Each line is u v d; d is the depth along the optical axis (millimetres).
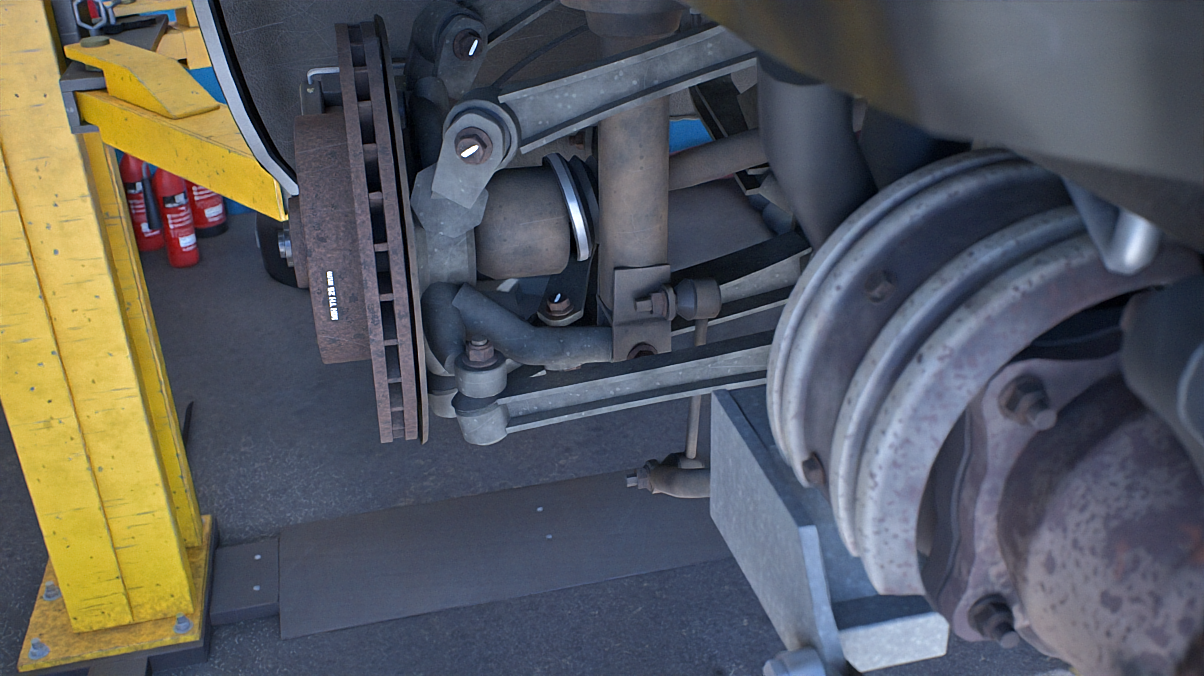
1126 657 345
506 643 2563
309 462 3251
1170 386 261
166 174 4383
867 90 247
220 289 4341
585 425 3380
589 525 2886
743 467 545
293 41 1256
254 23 1220
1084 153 209
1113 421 378
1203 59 185
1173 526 341
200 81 4777
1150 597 337
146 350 2556
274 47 1245
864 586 510
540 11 986
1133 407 379
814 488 528
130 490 2412
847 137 467
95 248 2176
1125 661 345
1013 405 389
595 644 2551
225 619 2649
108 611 2507
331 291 833
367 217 762
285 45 1253
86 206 2139
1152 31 189
